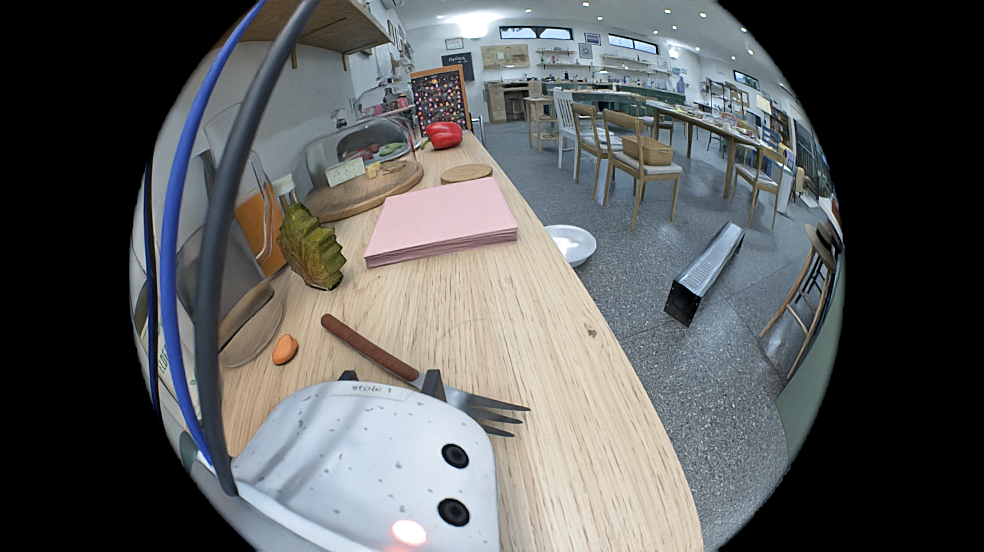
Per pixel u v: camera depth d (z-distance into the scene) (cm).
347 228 40.7
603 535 9.5
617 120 161.9
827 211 30.7
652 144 185.8
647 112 582.5
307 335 23.9
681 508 9.1
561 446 14.6
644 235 186.2
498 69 542.1
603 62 545.7
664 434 13.5
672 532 7.9
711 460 67.0
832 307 31.7
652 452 12.8
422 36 465.0
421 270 29.7
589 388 17.3
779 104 265.0
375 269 30.9
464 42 490.7
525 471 13.7
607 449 13.8
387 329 23.7
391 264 31.3
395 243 31.2
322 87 72.7
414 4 278.1
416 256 31.2
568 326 21.7
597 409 16.0
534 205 236.4
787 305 81.3
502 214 33.2
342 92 93.4
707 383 94.5
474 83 555.9
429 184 49.7
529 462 14.1
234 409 16.7
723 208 209.8
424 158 65.5
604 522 10.2
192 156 20.7
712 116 229.2
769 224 182.2
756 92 347.8
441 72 74.9
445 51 498.0
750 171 171.9
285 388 19.1
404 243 30.9
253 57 29.4
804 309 98.7
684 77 562.4
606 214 213.7
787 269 131.9
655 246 174.9
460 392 18.2
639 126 147.7
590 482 12.4
